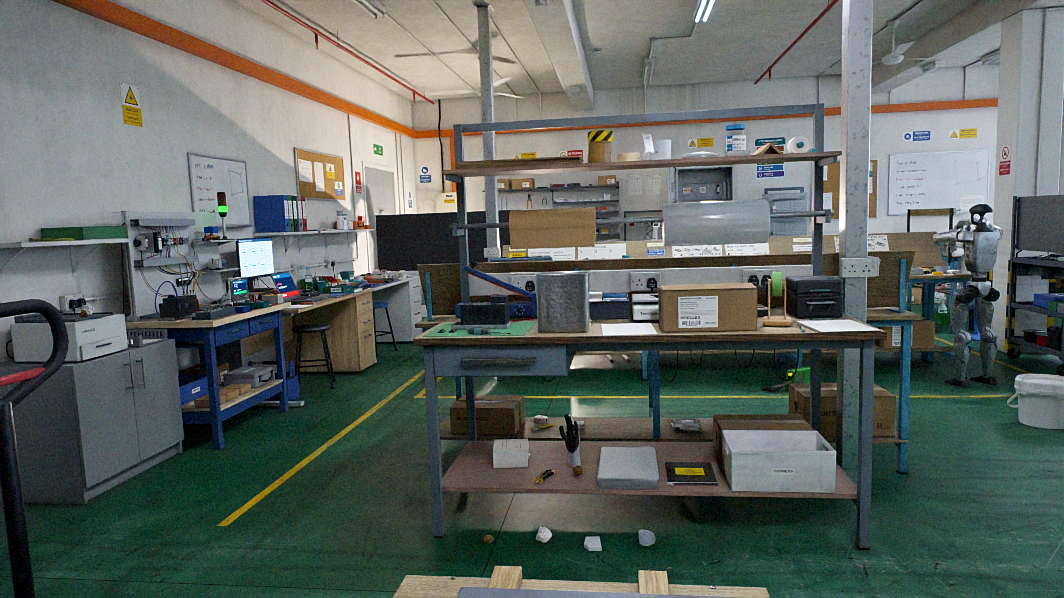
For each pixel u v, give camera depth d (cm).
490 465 327.3
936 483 338.2
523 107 1053.2
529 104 1051.5
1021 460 364.4
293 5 598.7
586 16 662.7
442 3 608.1
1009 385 516.6
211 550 295.1
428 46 751.9
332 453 417.1
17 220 372.2
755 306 272.3
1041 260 555.8
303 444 436.8
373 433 454.7
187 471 394.8
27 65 380.5
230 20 580.0
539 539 290.5
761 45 802.2
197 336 425.7
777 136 1008.6
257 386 486.9
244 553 291.2
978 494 323.5
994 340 517.6
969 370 568.4
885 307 369.2
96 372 358.0
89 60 425.0
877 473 353.8
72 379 344.0
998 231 511.4
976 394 495.2
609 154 319.5
